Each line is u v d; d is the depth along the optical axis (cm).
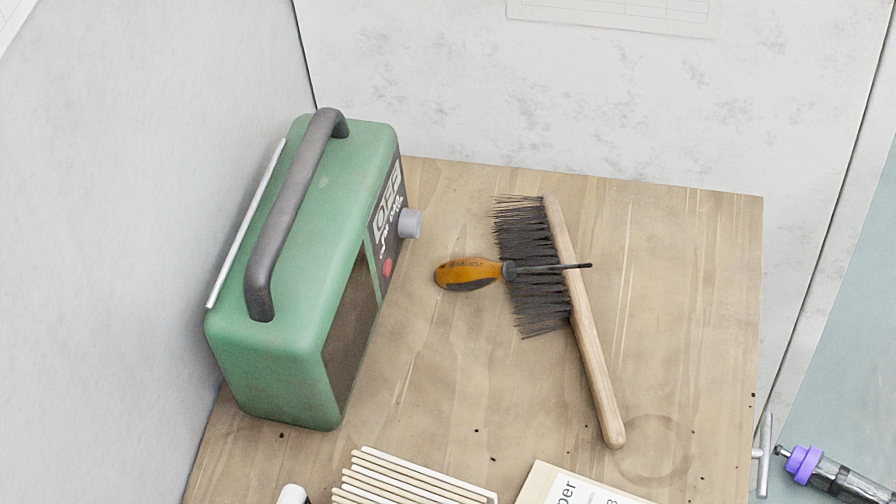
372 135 98.1
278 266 90.0
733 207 108.8
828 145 107.4
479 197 112.2
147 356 85.4
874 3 91.0
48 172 66.9
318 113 94.0
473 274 100.7
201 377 97.5
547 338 101.3
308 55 113.7
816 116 104.5
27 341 66.5
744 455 92.1
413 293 105.6
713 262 104.9
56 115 66.9
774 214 118.2
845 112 103.0
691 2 96.4
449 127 118.5
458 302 104.5
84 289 73.7
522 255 107.1
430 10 104.9
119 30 73.7
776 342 138.6
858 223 116.0
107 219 76.0
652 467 92.3
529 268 97.3
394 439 96.2
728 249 105.6
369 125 98.9
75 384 73.6
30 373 67.2
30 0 60.2
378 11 106.4
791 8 94.3
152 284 85.0
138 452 85.3
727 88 104.5
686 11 97.4
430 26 106.7
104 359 77.9
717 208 108.8
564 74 108.2
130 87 76.8
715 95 105.7
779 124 106.7
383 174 96.7
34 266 66.5
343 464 95.1
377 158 96.5
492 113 115.2
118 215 77.7
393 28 108.0
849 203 113.7
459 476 93.5
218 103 93.8
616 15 99.9
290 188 88.9
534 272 105.9
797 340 137.2
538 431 95.5
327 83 116.7
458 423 96.7
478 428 96.2
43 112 65.2
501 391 98.3
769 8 95.0
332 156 97.0
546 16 102.0
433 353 101.3
